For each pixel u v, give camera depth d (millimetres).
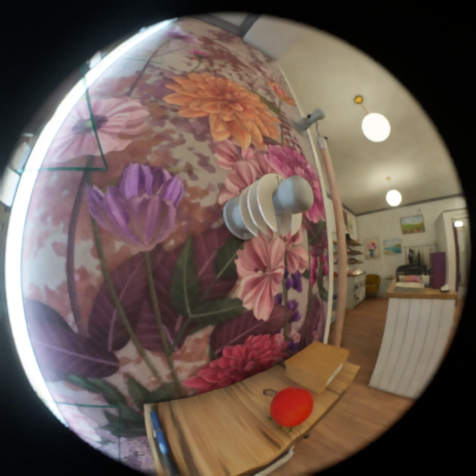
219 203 259
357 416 484
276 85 445
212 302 239
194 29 256
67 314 130
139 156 194
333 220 3187
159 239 207
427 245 2022
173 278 213
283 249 327
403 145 1045
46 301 115
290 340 326
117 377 150
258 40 405
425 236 2192
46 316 111
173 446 90
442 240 1501
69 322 130
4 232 71
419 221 2324
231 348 248
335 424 497
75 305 139
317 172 458
